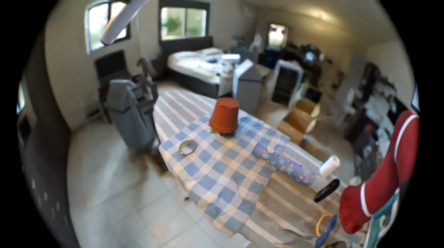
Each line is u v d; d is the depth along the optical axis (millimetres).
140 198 939
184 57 2820
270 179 324
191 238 736
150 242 627
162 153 377
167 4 2133
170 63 2759
